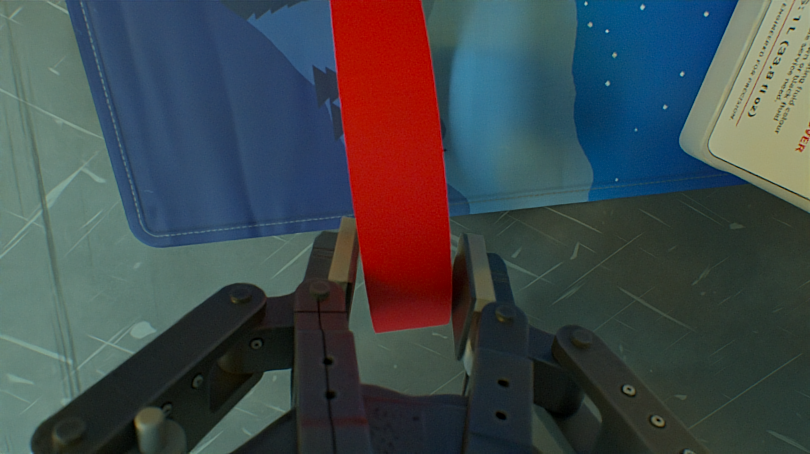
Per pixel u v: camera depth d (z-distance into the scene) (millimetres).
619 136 280
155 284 296
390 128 150
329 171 277
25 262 287
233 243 290
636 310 320
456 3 253
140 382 116
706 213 301
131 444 111
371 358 320
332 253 174
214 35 252
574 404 150
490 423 113
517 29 259
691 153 267
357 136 150
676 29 263
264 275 298
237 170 274
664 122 279
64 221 281
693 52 268
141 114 262
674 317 323
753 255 312
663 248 307
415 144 150
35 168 270
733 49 251
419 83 151
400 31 155
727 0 260
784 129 215
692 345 331
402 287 168
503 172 283
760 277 317
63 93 259
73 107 262
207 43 253
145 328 304
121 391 114
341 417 109
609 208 297
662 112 277
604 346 146
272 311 148
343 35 155
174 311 302
